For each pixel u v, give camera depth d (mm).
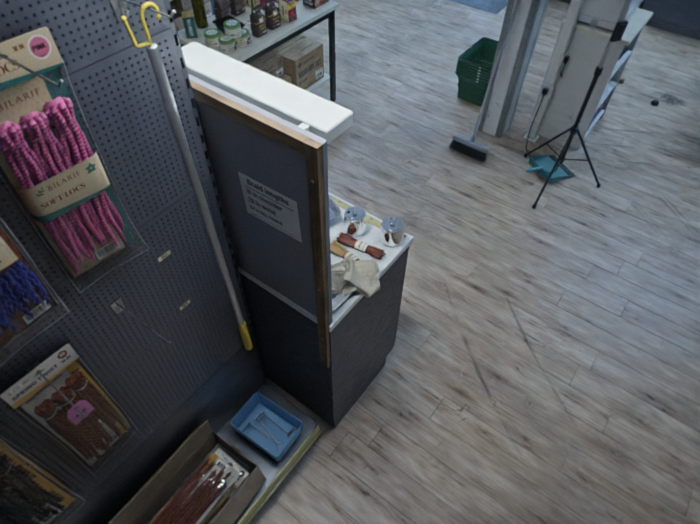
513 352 2532
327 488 2102
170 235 1318
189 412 1833
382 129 3724
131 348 1405
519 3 2924
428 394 2379
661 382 2439
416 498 2082
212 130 1306
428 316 2664
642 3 3718
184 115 1168
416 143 3623
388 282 1882
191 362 1687
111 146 1117
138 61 1011
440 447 2219
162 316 1449
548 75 3295
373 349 2156
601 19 3036
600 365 2494
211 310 1638
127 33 963
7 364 1096
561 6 5122
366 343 2027
